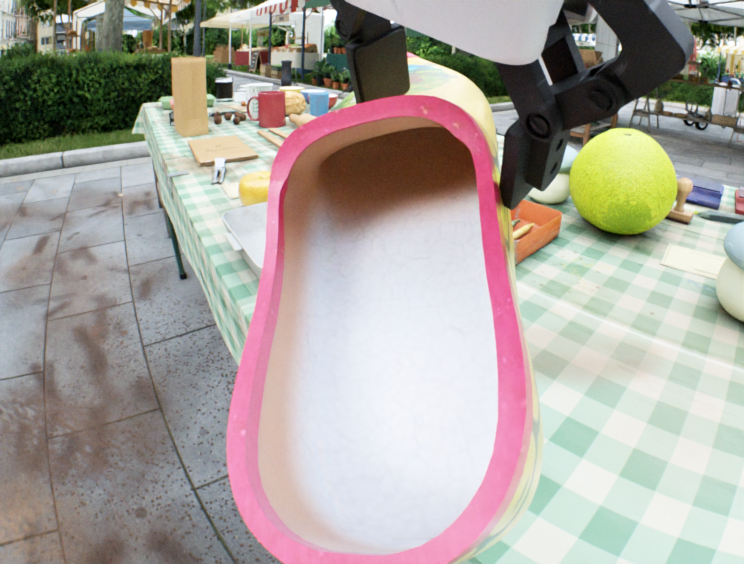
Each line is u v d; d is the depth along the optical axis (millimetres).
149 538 289
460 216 191
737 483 130
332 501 80
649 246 447
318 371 121
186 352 888
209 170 597
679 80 5063
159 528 326
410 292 158
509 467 58
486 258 111
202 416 685
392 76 187
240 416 72
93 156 2250
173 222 599
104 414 537
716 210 568
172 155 651
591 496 143
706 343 263
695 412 193
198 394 751
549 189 560
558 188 560
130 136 2726
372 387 121
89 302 918
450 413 110
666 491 138
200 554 315
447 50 41431
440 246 178
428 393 118
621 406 208
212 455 581
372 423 109
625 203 429
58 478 276
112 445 463
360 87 175
